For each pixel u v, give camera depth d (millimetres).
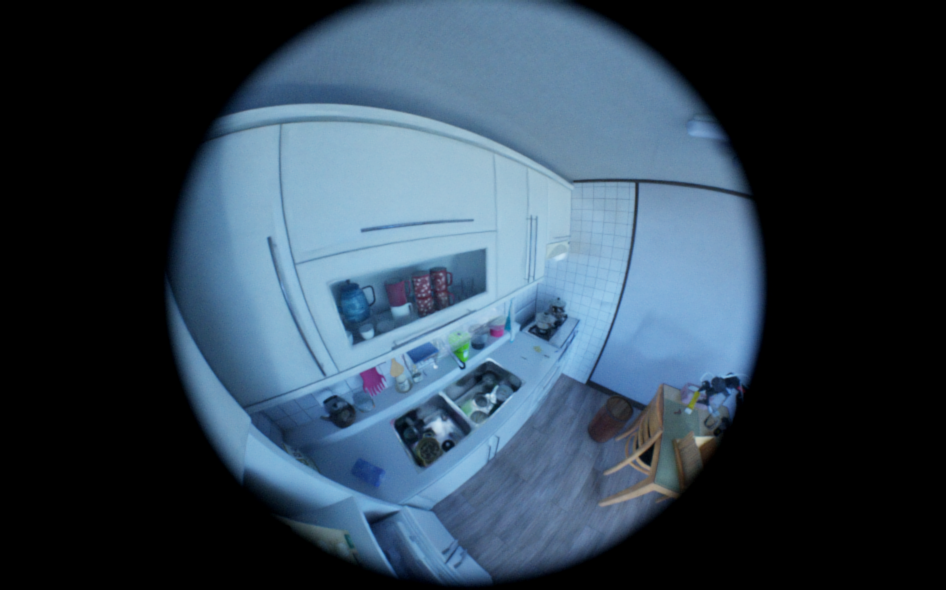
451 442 789
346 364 455
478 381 1246
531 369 1121
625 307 1231
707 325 630
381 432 709
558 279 1735
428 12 89
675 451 328
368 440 651
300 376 356
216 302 179
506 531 515
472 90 332
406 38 141
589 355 1603
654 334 1031
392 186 435
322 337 399
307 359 369
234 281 212
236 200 179
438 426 894
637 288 1116
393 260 498
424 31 131
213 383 63
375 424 750
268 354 288
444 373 1066
